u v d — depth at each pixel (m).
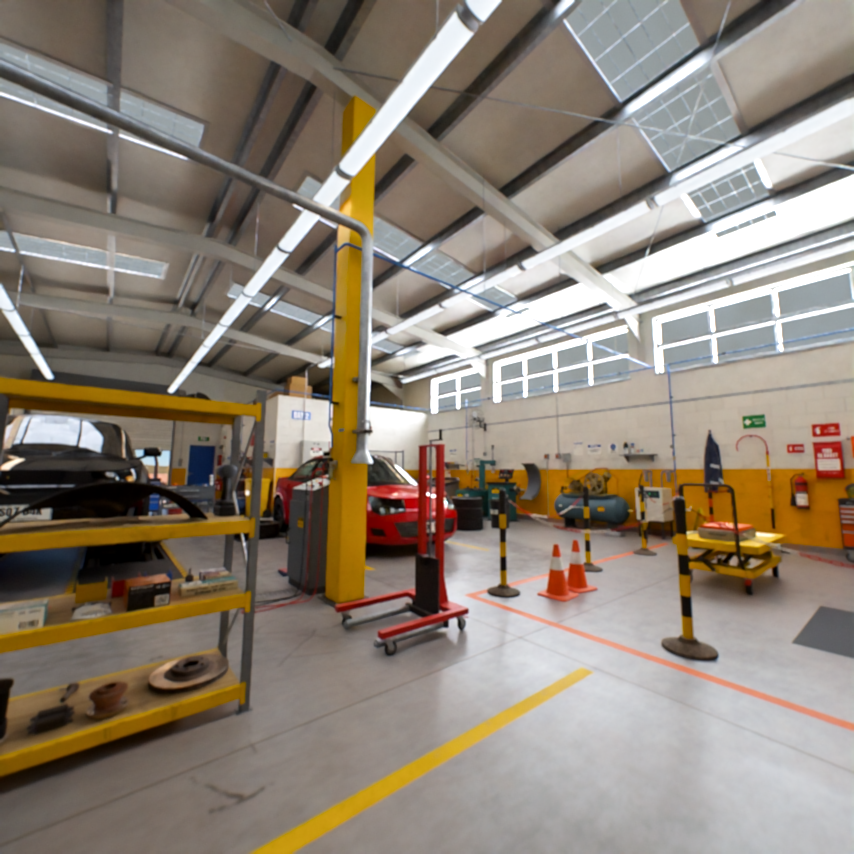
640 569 4.584
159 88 4.150
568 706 1.867
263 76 4.102
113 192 5.431
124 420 12.810
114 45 3.555
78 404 1.880
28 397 1.709
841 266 5.696
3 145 4.719
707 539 3.975
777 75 3.726
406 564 4.747
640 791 1.369
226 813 1.269
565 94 4.064
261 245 7.089
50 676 2.104
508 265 6.842
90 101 2.381
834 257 5.735
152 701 1.676
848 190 4.895
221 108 4.437
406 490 5.571
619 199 5.337
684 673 2.186
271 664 2.254
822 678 2.144
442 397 12.610
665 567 4.692
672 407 7.242
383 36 3.694
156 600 1.673
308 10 3.387
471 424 10.695
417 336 9.395
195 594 1.830
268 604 3.275
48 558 4.926
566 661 2.316
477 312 8.859
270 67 4.011
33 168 5.105
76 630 1.477
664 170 4.831
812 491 5.723
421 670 2.198
